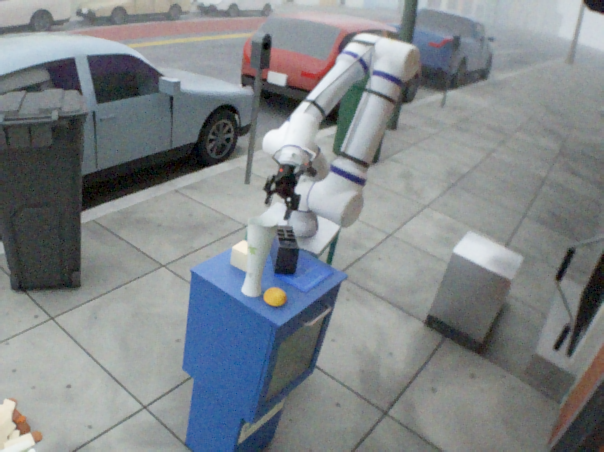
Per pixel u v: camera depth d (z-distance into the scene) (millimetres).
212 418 1940
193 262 3483
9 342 2798
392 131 6231
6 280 3317
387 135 6065
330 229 2036
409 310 2970
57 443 2210
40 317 2988
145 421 2320
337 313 2973
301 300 1508
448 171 5063
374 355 2640
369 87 1640
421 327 2822
